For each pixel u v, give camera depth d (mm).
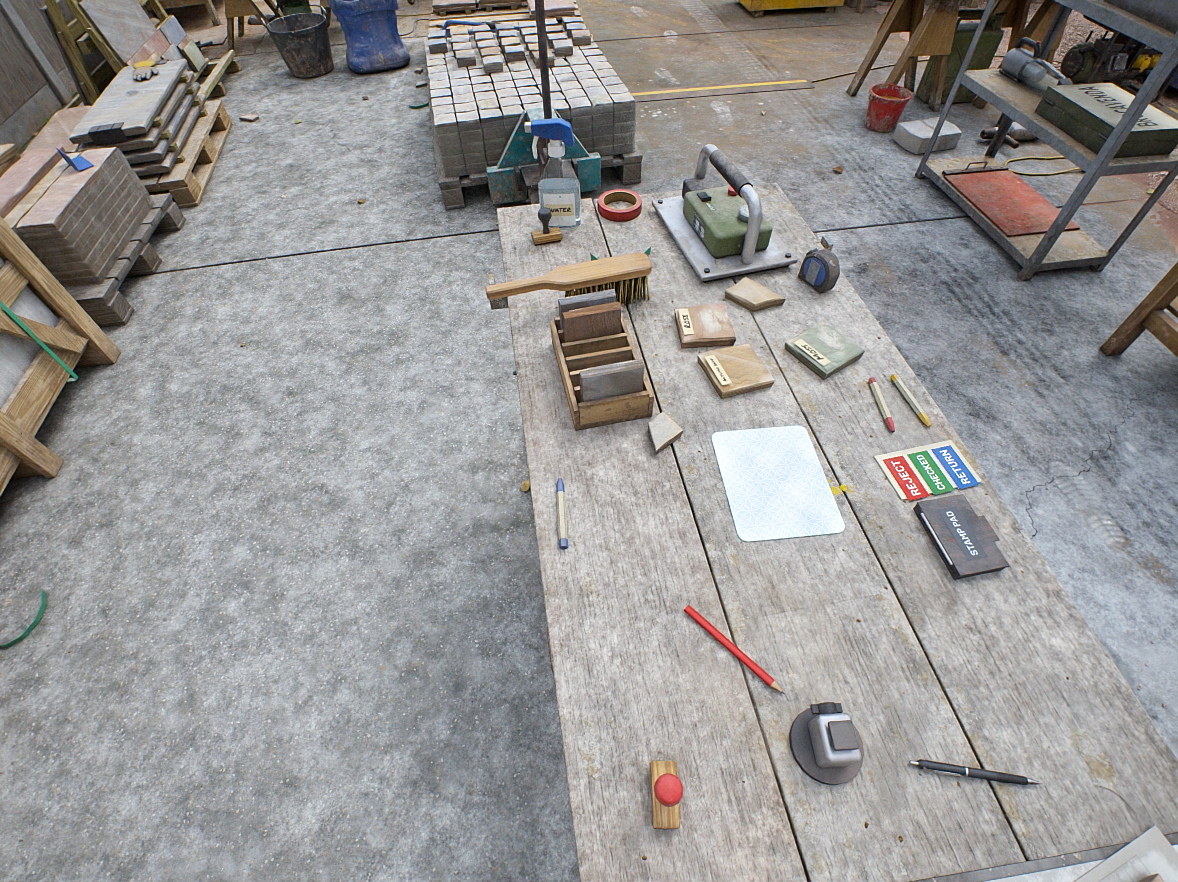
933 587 732
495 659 1445
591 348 956
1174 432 1845
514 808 1245
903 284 2340
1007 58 2403
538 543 783
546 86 2129
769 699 654
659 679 670
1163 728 1303
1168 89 3580
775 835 573
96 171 2241
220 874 1172
